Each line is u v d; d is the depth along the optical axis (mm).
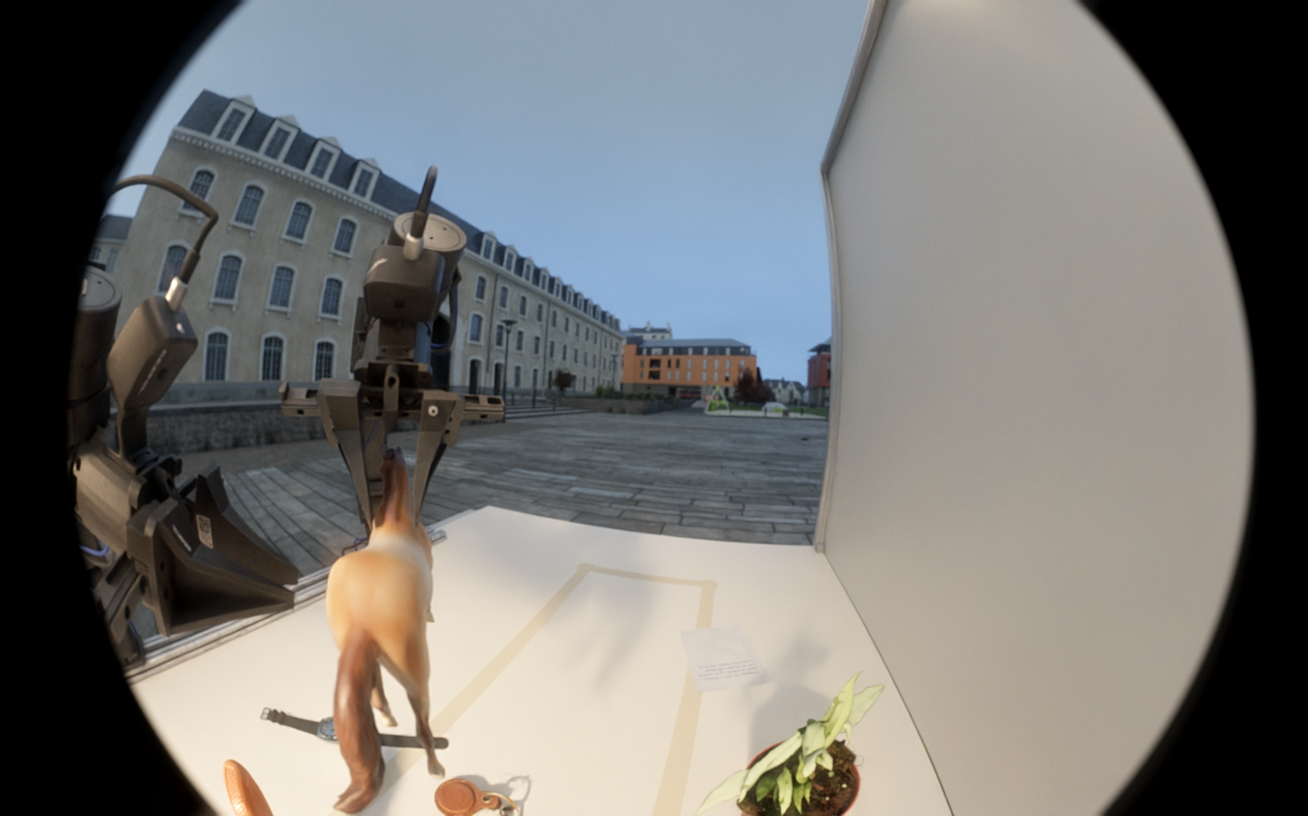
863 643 363
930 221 280
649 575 597
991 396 213
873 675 294
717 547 734
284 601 76
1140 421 51
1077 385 108
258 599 64
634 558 665
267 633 176
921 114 217
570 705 274
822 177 645
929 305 317
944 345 292
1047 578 113
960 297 251
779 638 404
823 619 438
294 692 131
